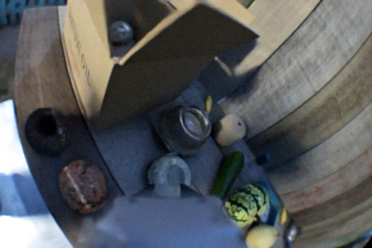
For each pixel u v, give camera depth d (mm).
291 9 287
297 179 338
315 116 294
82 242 112
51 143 156
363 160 142
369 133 139
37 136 147
